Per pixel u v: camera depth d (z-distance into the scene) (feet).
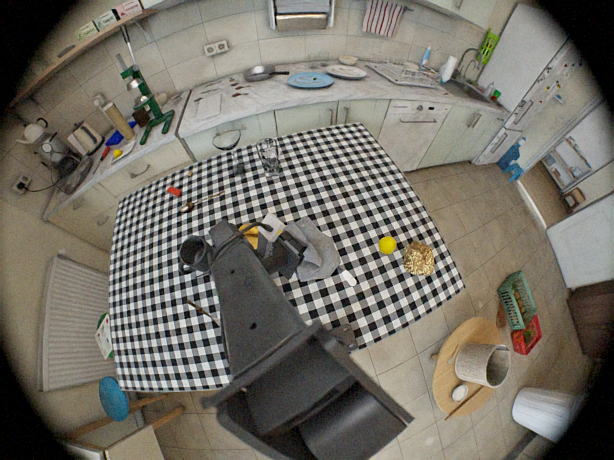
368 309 1.579
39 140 1.232
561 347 2.505
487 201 5.207
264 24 2.245
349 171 2.239
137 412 2.344
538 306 3.384
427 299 1.587
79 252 2.654
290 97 2.389
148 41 1.630
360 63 3.286
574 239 3.150
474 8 1.319
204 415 2.748
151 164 2.442
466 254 4.381
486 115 3.378
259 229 1.046
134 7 0.928
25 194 1.270
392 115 3.127
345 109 2.761
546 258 4.103
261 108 2.352
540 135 3.818
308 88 2.530
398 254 1.791
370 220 1.953
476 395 2.130
